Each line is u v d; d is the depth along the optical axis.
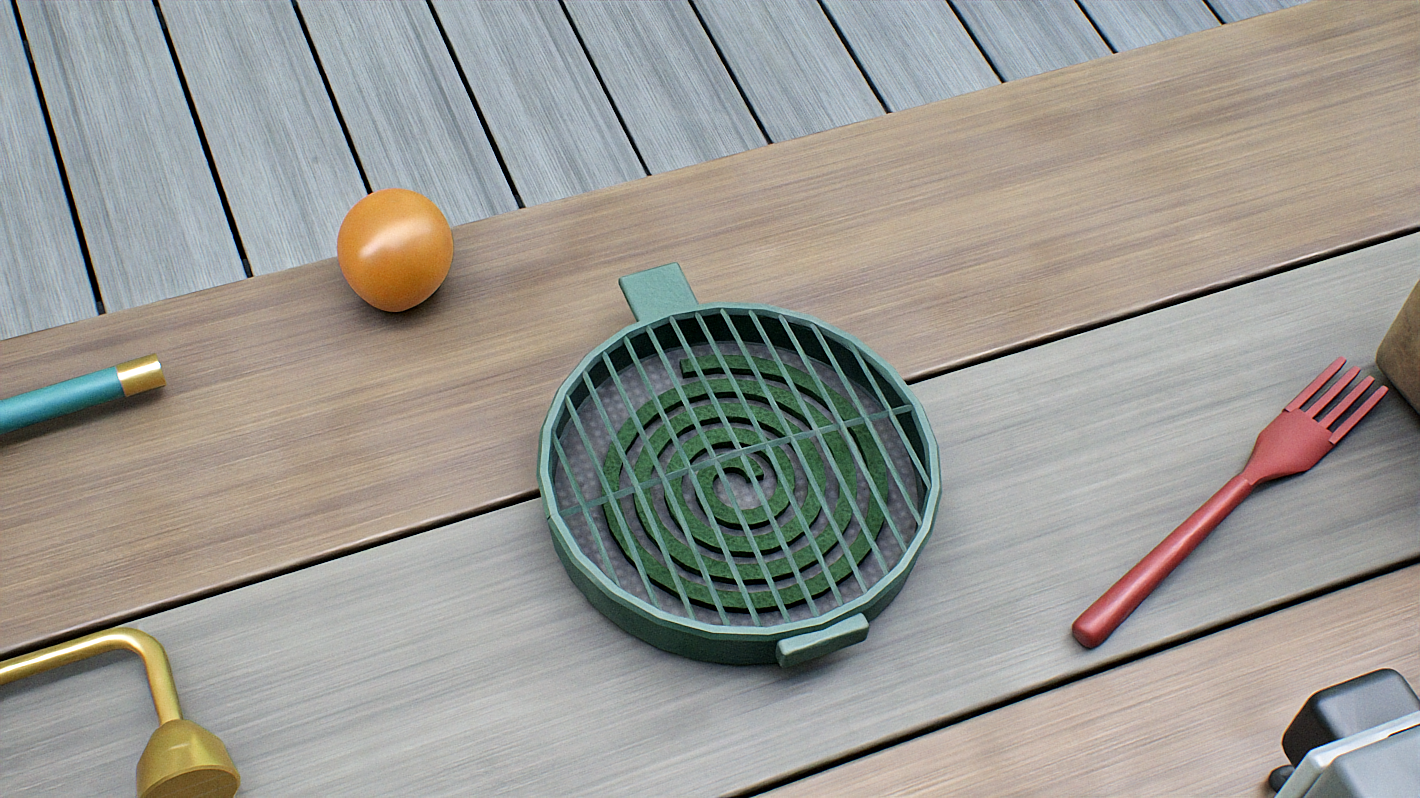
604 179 2.008
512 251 0.827
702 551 0.730
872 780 0.685
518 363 0.790
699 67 2.119
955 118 0.892
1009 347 0.811
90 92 2.040
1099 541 0.753
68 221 1.930
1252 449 0.785
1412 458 0.787
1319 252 0.853
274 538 0.733
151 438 0.757
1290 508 0.768
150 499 0.740
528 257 0.826
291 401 0.772
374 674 0.700
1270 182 0.877
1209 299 0.833
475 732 0.688
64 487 0.742
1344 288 0.841
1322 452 0.781
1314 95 0.913
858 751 0.694
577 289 0.816
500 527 0.741
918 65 2.140
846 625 0.692
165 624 0.708
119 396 0.756
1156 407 0.795
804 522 0.712
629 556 0.722
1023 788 0.687
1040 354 0.809
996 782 0.688
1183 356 0.812
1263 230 0.859
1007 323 0.818
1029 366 0.805
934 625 0.726
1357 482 0.778
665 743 0.689
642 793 0.677
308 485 0.748
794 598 0.715
